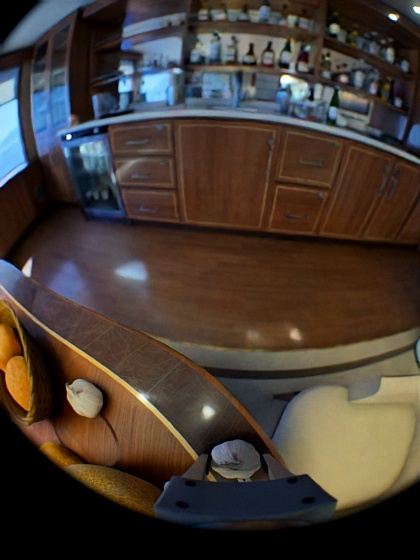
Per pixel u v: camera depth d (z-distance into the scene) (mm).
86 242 1224
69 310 190
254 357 800
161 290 1041
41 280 816
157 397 140
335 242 1543
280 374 733
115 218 1408
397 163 1003
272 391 660
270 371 744
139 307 922
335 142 954
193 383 165
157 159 1064
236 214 1313
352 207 1244
